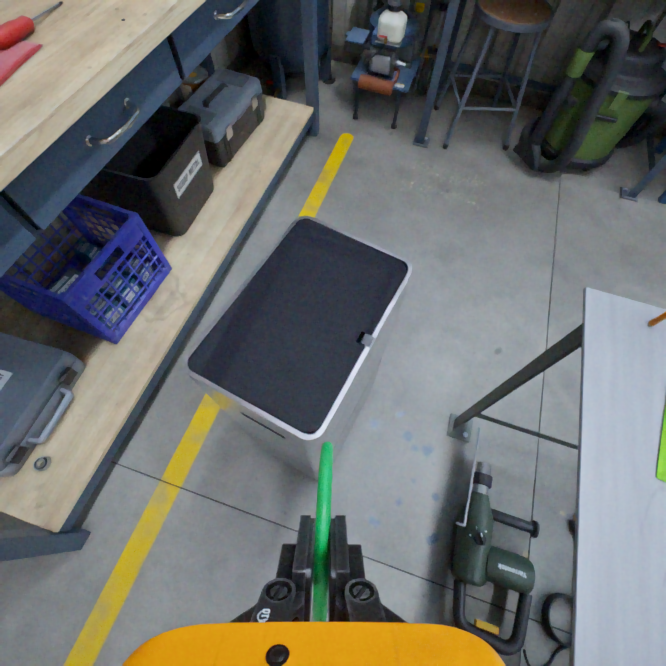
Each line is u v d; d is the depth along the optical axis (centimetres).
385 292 66.3
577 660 39.4
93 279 103.4
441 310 151.6
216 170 159.3
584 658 39.6
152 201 124.3
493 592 108.7
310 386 57.7
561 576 111.4
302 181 181.1
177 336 126.0
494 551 105.8
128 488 116.4
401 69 191.6
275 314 63.2
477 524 107.5
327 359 59.9
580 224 177.1
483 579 102.5
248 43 218.8
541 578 110.9
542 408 134.8
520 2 157.4
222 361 58.9
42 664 96.8
